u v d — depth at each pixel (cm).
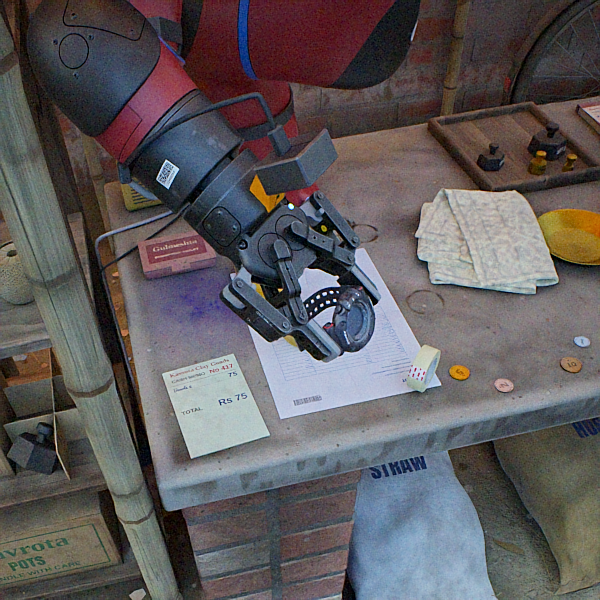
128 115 46.7
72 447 127.5
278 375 85.9
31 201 45.7
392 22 67.0
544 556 157.8
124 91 45.6
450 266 93.3
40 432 119.5
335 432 79.9
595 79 223.8
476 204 97.1
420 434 79.4
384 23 66.9
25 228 47.3
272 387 84.8
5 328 94.4
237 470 78.7
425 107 223.3
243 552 101.1
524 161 106.9
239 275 51.3
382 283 93.8
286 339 87.8
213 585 108.3
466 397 80.7
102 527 139.4
